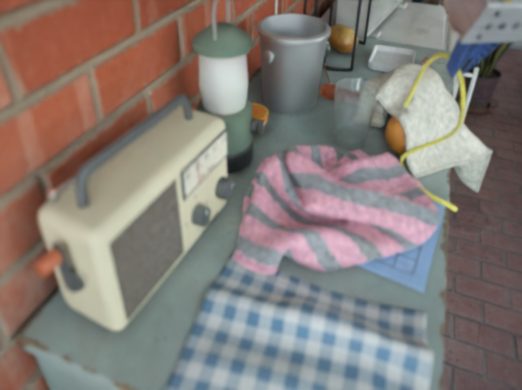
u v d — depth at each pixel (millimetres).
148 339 472
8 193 436
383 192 564
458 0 516
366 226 569
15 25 403
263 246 540
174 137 522
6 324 463
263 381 429
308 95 855
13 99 419
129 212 425
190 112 550
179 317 494
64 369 465
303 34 899
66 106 482
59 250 402
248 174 709
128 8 548
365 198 559
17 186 445
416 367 439
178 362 449
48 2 435
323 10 1571
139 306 477
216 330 479
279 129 821
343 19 1233
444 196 670
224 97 642
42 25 430
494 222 1993
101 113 542
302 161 614
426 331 484
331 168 645
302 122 843
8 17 397
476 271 1763
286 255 559
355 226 569
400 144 727
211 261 561
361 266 553
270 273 538
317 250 533
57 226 410
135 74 589
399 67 796
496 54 2682
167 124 545
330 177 592
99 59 521
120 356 456
